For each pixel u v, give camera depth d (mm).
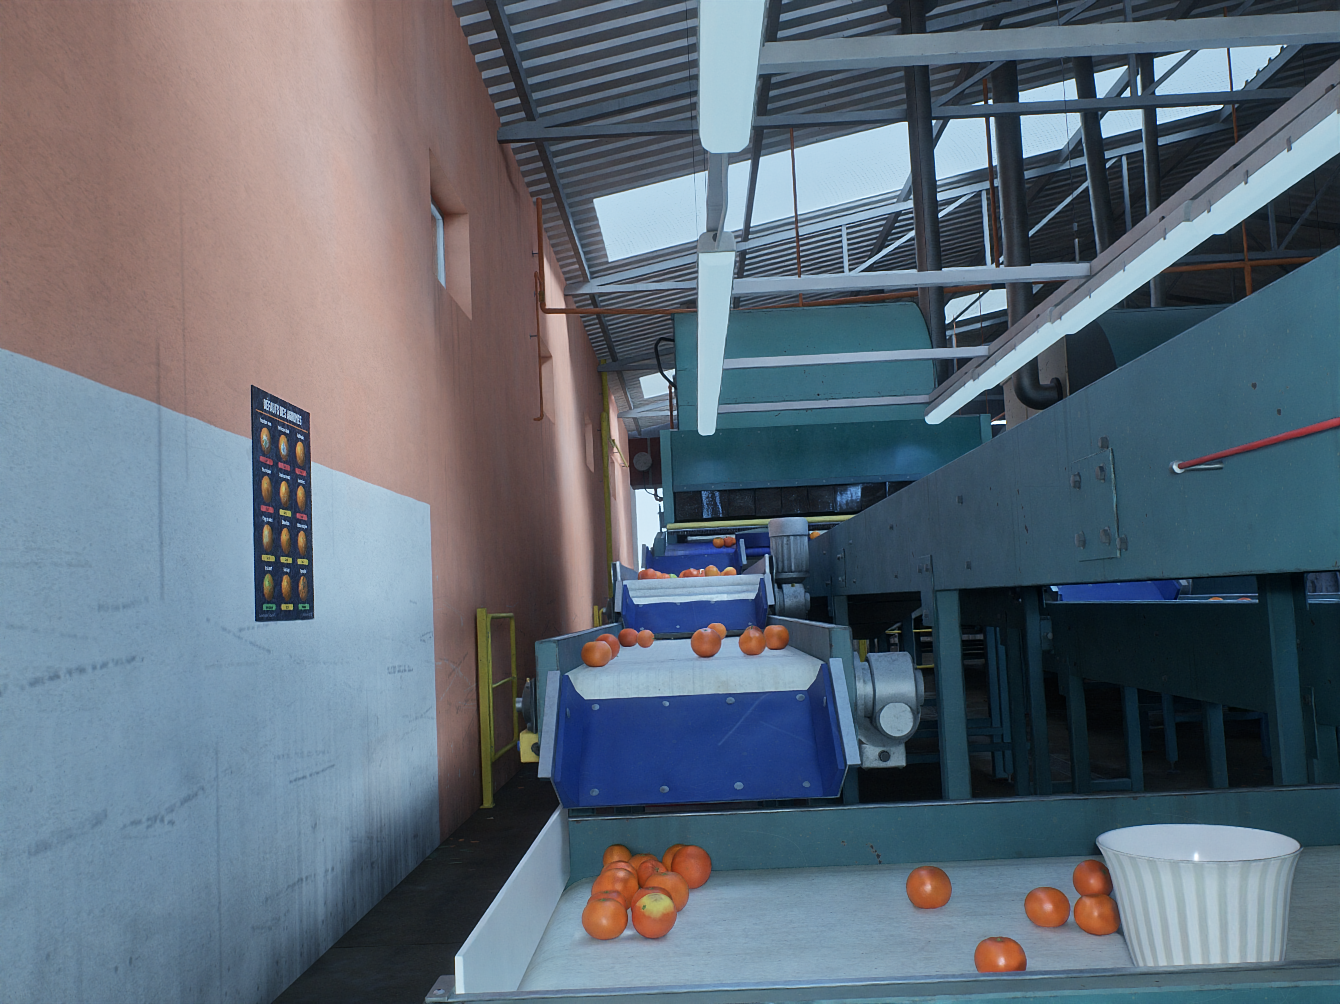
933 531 2361
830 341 7348
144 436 2842
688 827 1992
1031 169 13424
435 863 5325
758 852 1986
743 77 2006
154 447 2892
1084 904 1520
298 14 4176
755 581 4122
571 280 13363
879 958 1464
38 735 2328
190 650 3041
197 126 3245
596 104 8690
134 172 2855
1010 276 3962
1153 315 8516
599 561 16106
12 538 2272
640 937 1606
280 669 3686
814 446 7069
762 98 9314
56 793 2383
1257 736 8307
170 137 3069
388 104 5430
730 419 7147
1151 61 10404
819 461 7061
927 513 2413
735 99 2092
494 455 7900
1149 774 6879
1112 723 9480
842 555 3794
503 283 8660
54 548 2419
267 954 3466
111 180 2738
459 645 6450
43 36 2471
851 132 10883
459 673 6414
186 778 2982
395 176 5498
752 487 7051
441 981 1117
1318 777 2408
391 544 5107
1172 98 8591
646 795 1902
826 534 4276
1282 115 2663
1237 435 1031
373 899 4579
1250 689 2665
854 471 7052
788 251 14353
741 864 1985
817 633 2280
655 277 13997
